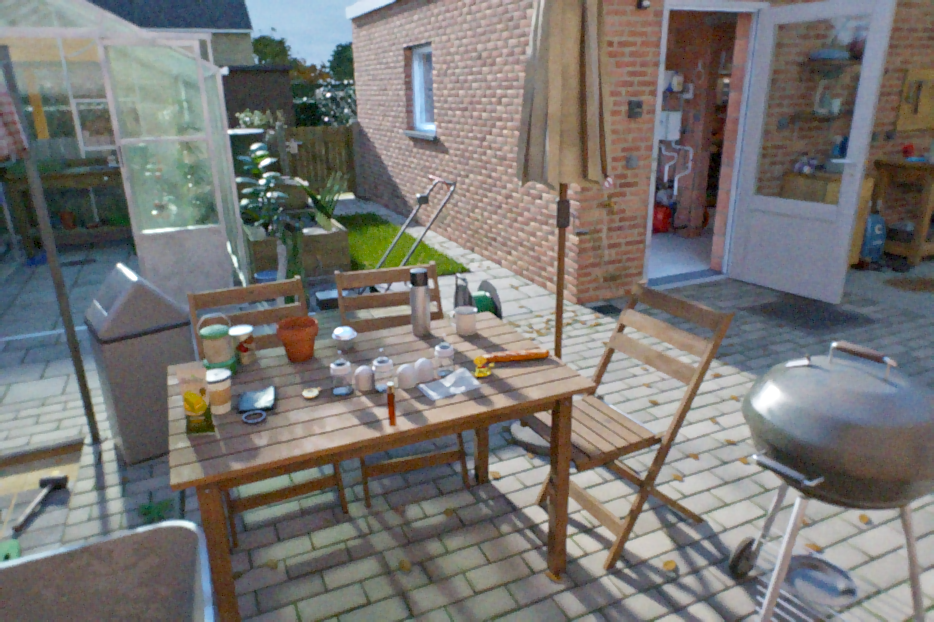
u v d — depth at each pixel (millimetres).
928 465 1392
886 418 1424
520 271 5644
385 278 2747
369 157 9442
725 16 6054
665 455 2184
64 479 2730
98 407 3444
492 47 5491
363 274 2726
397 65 7741
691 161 6695
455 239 6899
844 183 4508
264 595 2136
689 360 3866
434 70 6735
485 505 2572
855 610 2027
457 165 6554
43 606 1459
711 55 6306
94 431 3086
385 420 1758
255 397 1882
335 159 9761
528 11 4886
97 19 4133
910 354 3886
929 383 3520
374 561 2277
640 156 4735
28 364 4015
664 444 2171
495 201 5889
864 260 5543
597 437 2191
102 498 2667
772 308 4727
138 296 2723
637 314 2438
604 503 2574
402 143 8005
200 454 1612
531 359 2130
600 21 2482
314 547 2358
